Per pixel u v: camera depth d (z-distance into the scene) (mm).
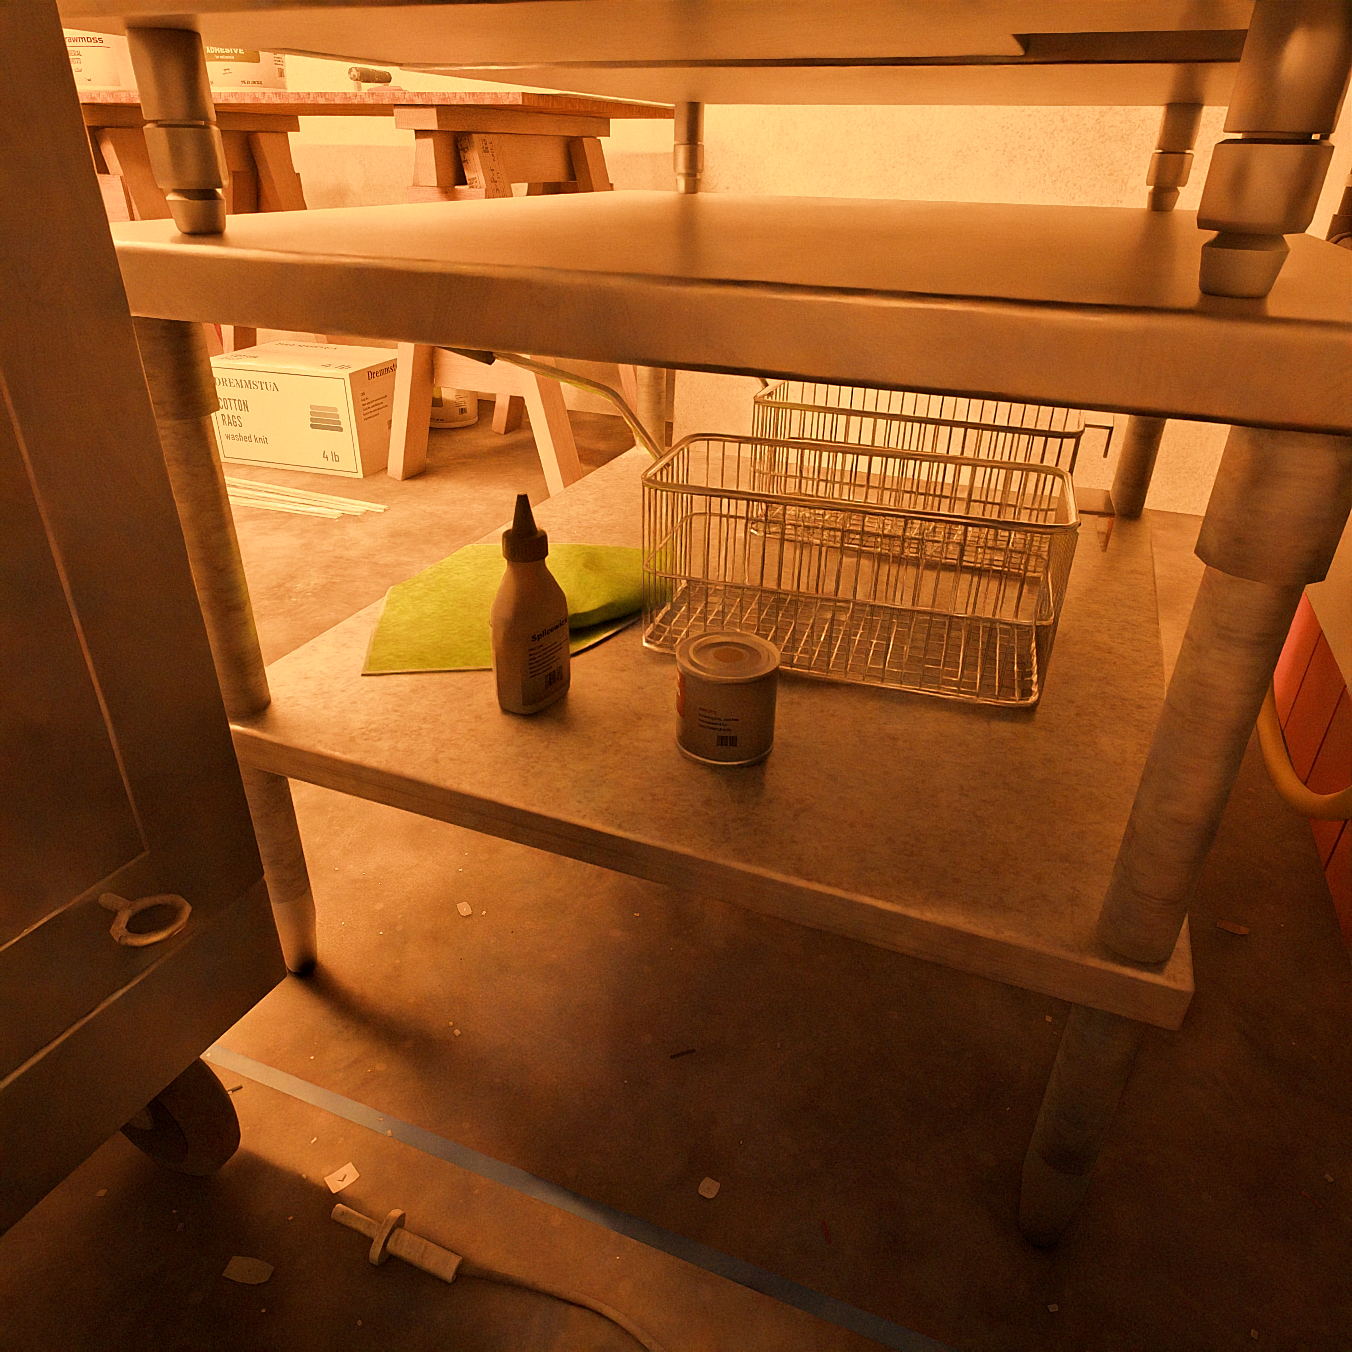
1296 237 707
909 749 706
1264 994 866
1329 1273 649
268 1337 603
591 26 465
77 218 426
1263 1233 673
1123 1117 752
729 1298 628
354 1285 631
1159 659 841
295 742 700
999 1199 691
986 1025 830
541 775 668
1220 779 464
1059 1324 618
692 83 844
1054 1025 831
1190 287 415
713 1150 721
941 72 681
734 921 936
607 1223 670
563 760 685
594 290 431
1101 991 529
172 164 538
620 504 1181
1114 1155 723
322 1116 740
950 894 568
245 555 1741
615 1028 819
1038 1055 803
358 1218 646
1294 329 341
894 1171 709
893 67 650
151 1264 641
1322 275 470
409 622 874
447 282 456
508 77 817
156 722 522
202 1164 660
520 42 542
